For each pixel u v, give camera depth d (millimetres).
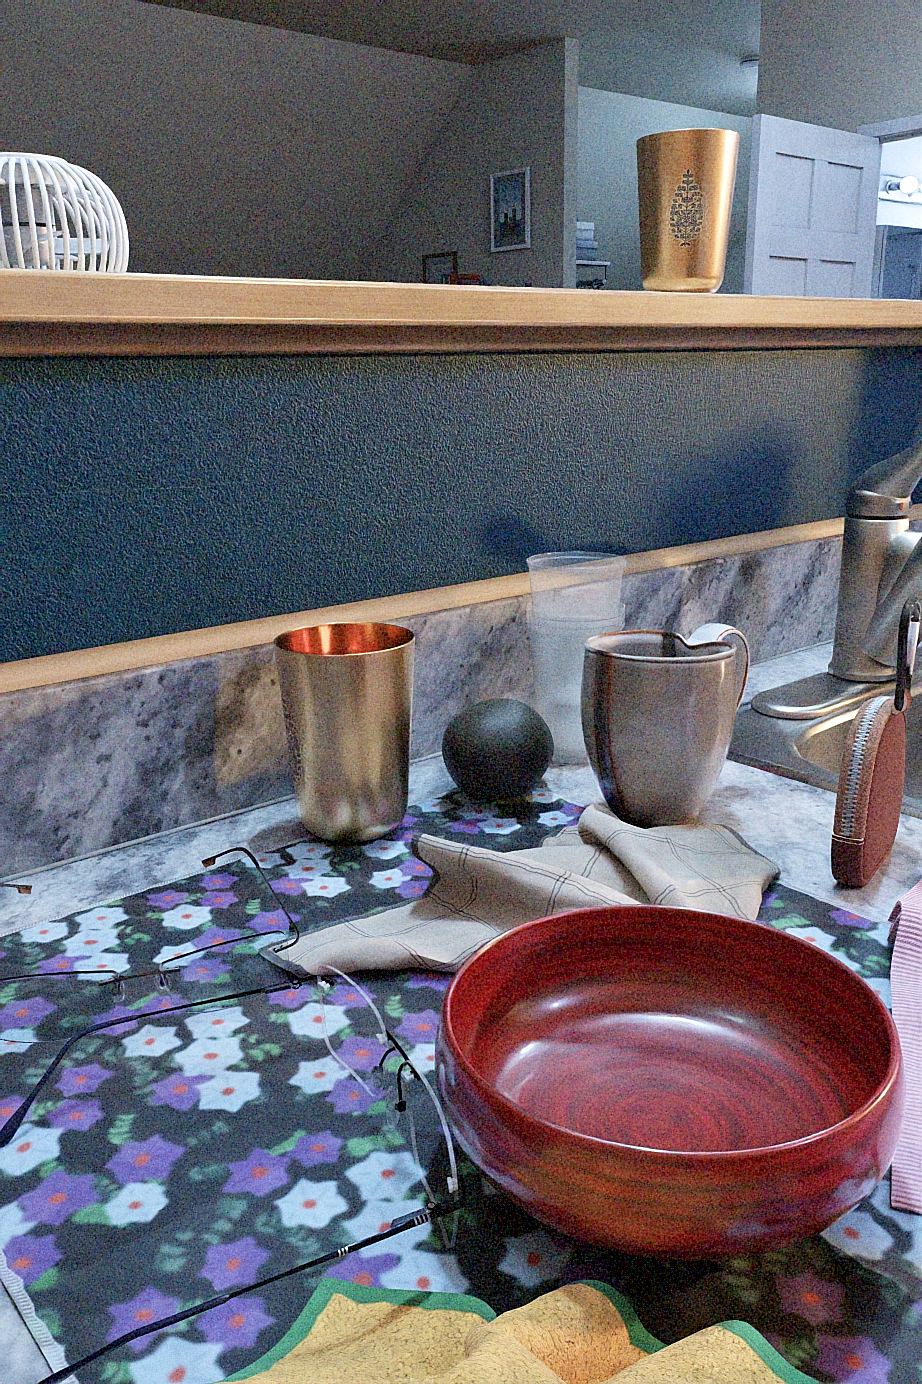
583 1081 400
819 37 4877
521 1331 285
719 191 846
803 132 4407
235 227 6813
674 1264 331
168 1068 435
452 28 5757
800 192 4495
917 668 928
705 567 920
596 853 570
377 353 702
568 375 808
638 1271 331
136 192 6248
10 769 587
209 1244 348
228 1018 467
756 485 975
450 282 6680
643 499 886
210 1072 432
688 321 818
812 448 1016
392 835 645
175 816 655
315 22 5617
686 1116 384
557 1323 293
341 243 7355
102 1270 338
